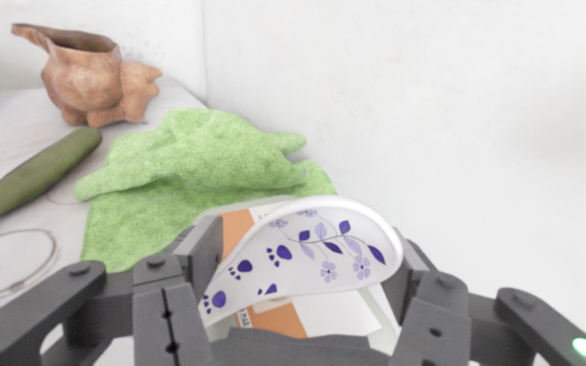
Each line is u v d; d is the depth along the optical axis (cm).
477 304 8.2
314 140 49.9
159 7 66.3
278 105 55.8
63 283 7.3
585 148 23.1
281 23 48.8
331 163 47.9
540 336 6.5
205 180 28.6
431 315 6.2
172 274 8.0
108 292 7.8
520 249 28.7
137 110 45.6
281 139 37.0
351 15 37.3
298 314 15.7
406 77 33.6
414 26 31.3
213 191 31.7
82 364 7.4
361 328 15.5
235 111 71.2
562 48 22.7
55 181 31.8
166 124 38.0
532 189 26.7
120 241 26.5
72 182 33.7
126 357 19.4
